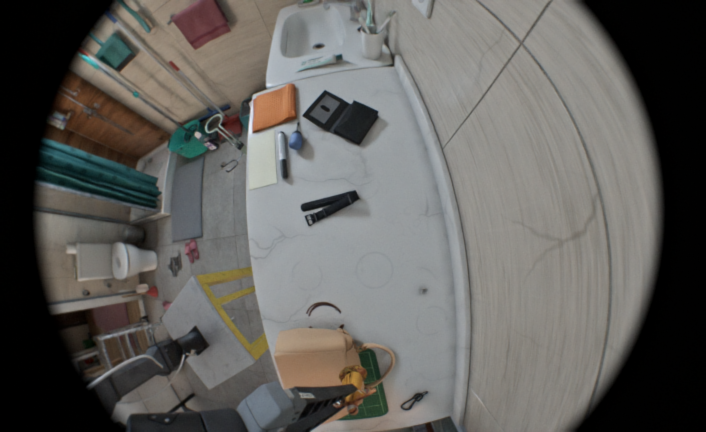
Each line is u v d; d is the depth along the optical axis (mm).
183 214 1411
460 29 183
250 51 935
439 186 416
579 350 74
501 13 103
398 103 474
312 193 448
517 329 182
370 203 435
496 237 249
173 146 1337
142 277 1361
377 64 505
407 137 455
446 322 376
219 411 76
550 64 84
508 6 88
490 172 244
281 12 637
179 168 1498
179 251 1364
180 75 864
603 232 71
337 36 679
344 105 477
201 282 449
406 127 460
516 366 163
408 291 397
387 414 336
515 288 200
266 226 444
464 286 342
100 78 452
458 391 310
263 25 765
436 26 234
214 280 510
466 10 148
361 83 494
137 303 1315
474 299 322
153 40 504
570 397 60
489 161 240
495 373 209
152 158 1507
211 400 1085
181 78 893
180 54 707
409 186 435
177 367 260
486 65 173
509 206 211
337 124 454
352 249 422
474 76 208
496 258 251
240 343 403
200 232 1359
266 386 98
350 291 407
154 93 874
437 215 419
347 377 218
